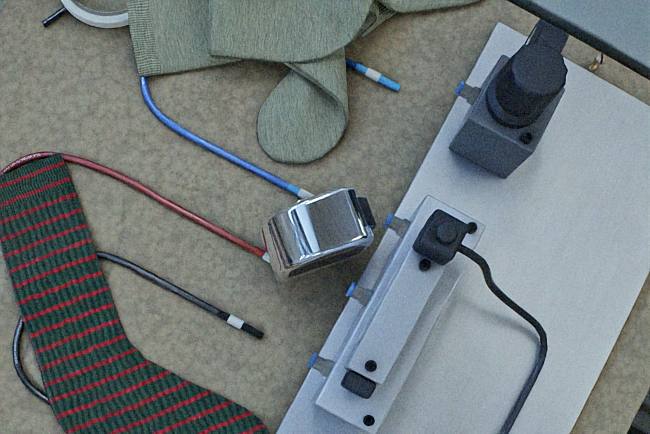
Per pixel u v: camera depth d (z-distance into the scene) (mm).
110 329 642
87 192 654
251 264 651
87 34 662
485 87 571
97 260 642
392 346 539
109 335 641
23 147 656
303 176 655
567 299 638
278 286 650
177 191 654
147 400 639
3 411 642
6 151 655
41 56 661
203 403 639
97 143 656
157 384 639
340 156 656
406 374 568
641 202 643
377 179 655
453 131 646
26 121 657
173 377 640
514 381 634
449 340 636
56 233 646
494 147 593
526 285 639
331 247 565
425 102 660
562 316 637
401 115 659
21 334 643
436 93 660
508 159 601
